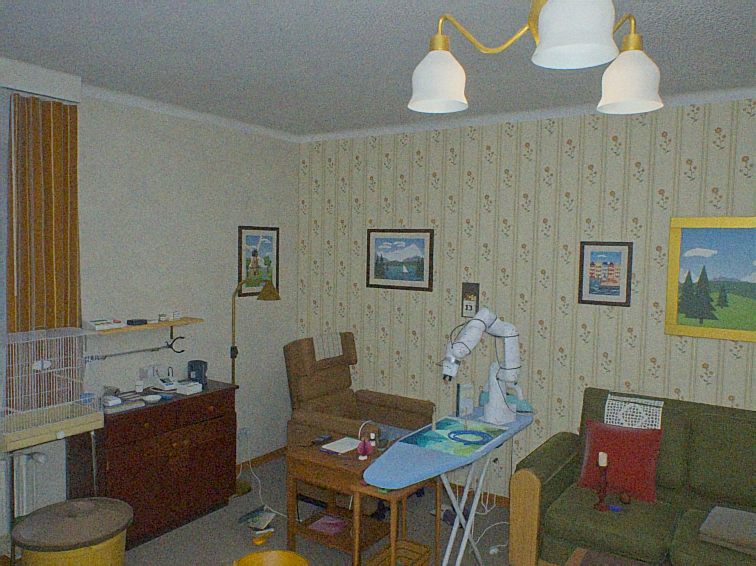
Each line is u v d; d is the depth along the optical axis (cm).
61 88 313.8
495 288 403.3
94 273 352.7
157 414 344.8
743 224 322.2
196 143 408.2
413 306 438.8
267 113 407.1
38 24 245.3
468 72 301.1
